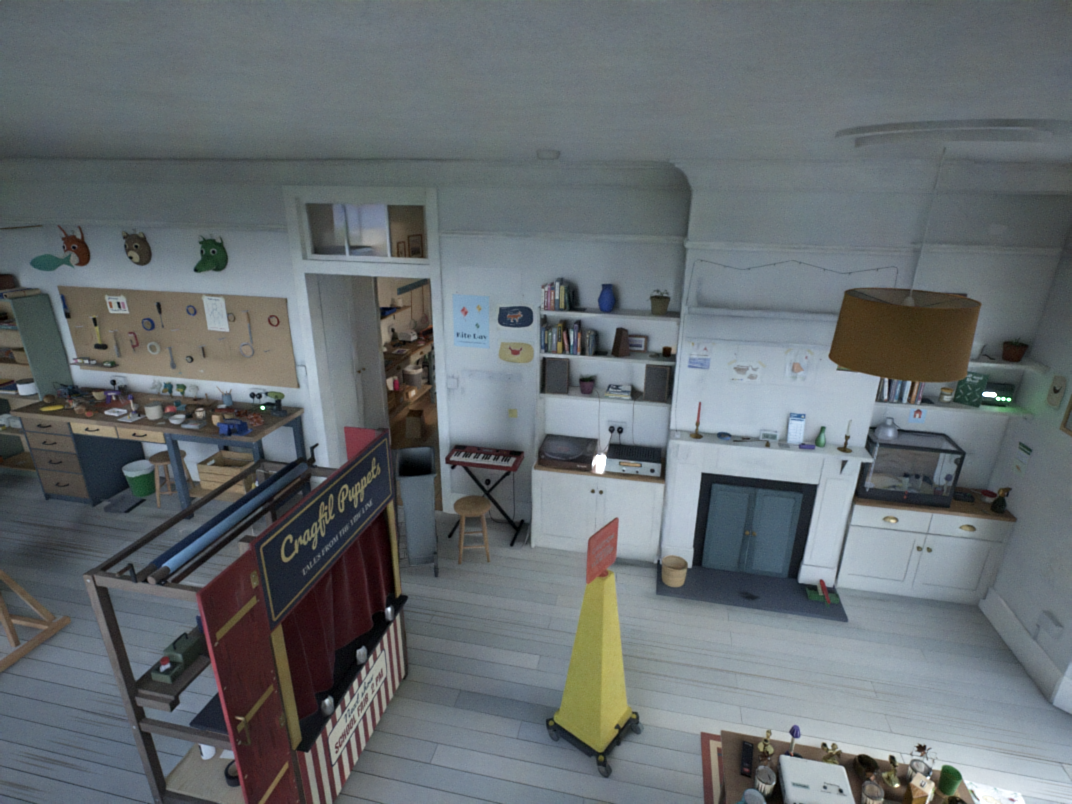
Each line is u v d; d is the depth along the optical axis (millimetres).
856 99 1154
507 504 5085
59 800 2762
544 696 3364
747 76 938
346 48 785
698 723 3208
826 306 3690
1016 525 3840
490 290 4478
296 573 2254
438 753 3017
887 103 1200
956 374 1765
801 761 2432
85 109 1488
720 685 3456
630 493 4382
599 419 4653
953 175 3544
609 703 2937
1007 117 1392
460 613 4010
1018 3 562
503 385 4727
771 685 3461
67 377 5585
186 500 5027
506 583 4320
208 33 716
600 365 4498
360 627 2927
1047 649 3453
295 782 2365
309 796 2510
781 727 3190
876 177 3350
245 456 5304
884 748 3078
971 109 1269
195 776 2711
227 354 5156
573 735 3019
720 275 3760
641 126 1704
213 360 5210
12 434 5603
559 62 853
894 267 3535
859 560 4182
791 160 3314
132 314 5223
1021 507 3804
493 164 4024
